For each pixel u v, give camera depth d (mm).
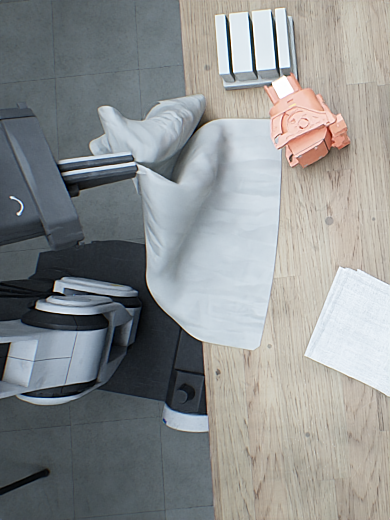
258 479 540
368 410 544
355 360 545
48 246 1479
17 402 1441
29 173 335
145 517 1408
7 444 1432
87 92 1517
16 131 336
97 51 1528
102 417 1434
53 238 344
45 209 337
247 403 547
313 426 544
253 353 552
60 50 1530
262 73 551
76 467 1423
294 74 566
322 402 546
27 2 1546
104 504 1413
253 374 550
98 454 1425
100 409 1436
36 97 1519
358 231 561
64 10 1541
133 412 1433
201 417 1244
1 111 341
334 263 559
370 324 548
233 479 541
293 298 556
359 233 561
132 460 1422
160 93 1513
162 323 1285
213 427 546
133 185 1490
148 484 1415
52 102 1517
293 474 540
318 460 541
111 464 1422
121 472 1420
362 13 583
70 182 362
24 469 1425
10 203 327
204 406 1236
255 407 547
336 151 570
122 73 1521
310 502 537
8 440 1433
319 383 548
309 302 556
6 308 1105
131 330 1149
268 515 537
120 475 1419
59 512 1413
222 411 547
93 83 1520
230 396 548
